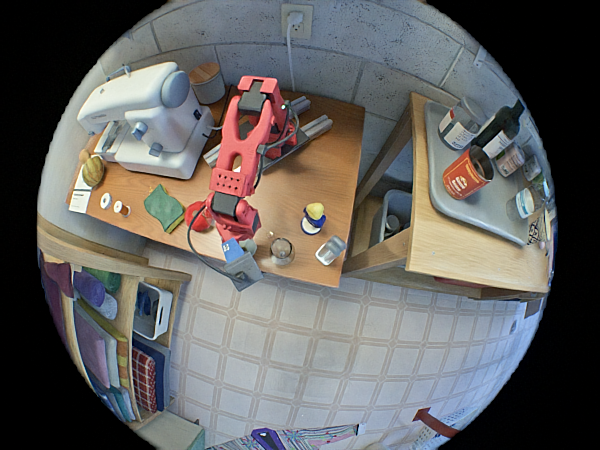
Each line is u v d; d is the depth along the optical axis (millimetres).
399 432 969
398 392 1065
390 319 1178
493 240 405
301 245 506
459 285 1071
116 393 456
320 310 1187
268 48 474
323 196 532
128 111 315
